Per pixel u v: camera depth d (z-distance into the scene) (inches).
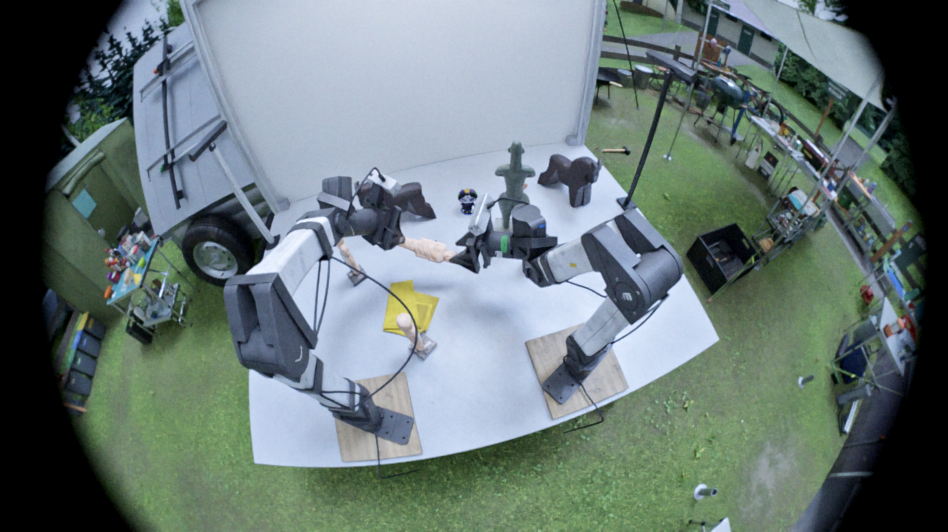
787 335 53.71
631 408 51.36
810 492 21.32
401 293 31.24
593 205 38.47
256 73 23.50
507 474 45.60
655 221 81.66
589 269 16.39
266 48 21.58
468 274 32.57
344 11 22.38
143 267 42.26
